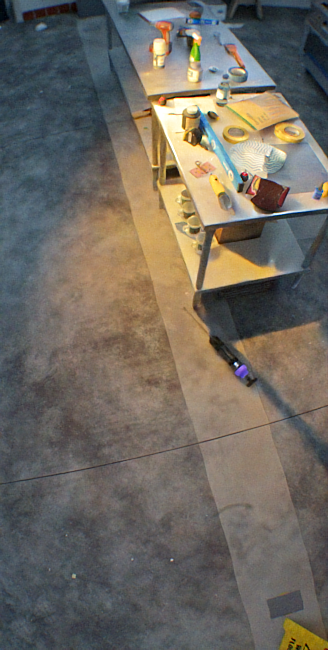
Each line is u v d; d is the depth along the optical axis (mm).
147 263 2720
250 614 1901
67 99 3412
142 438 2295
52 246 2769
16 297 2620
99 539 2072
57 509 2130
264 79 2190
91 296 2626
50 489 2173
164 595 1952
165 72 2190
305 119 3351
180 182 2672
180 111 2062
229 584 1976
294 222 2873
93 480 2200
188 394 2394
